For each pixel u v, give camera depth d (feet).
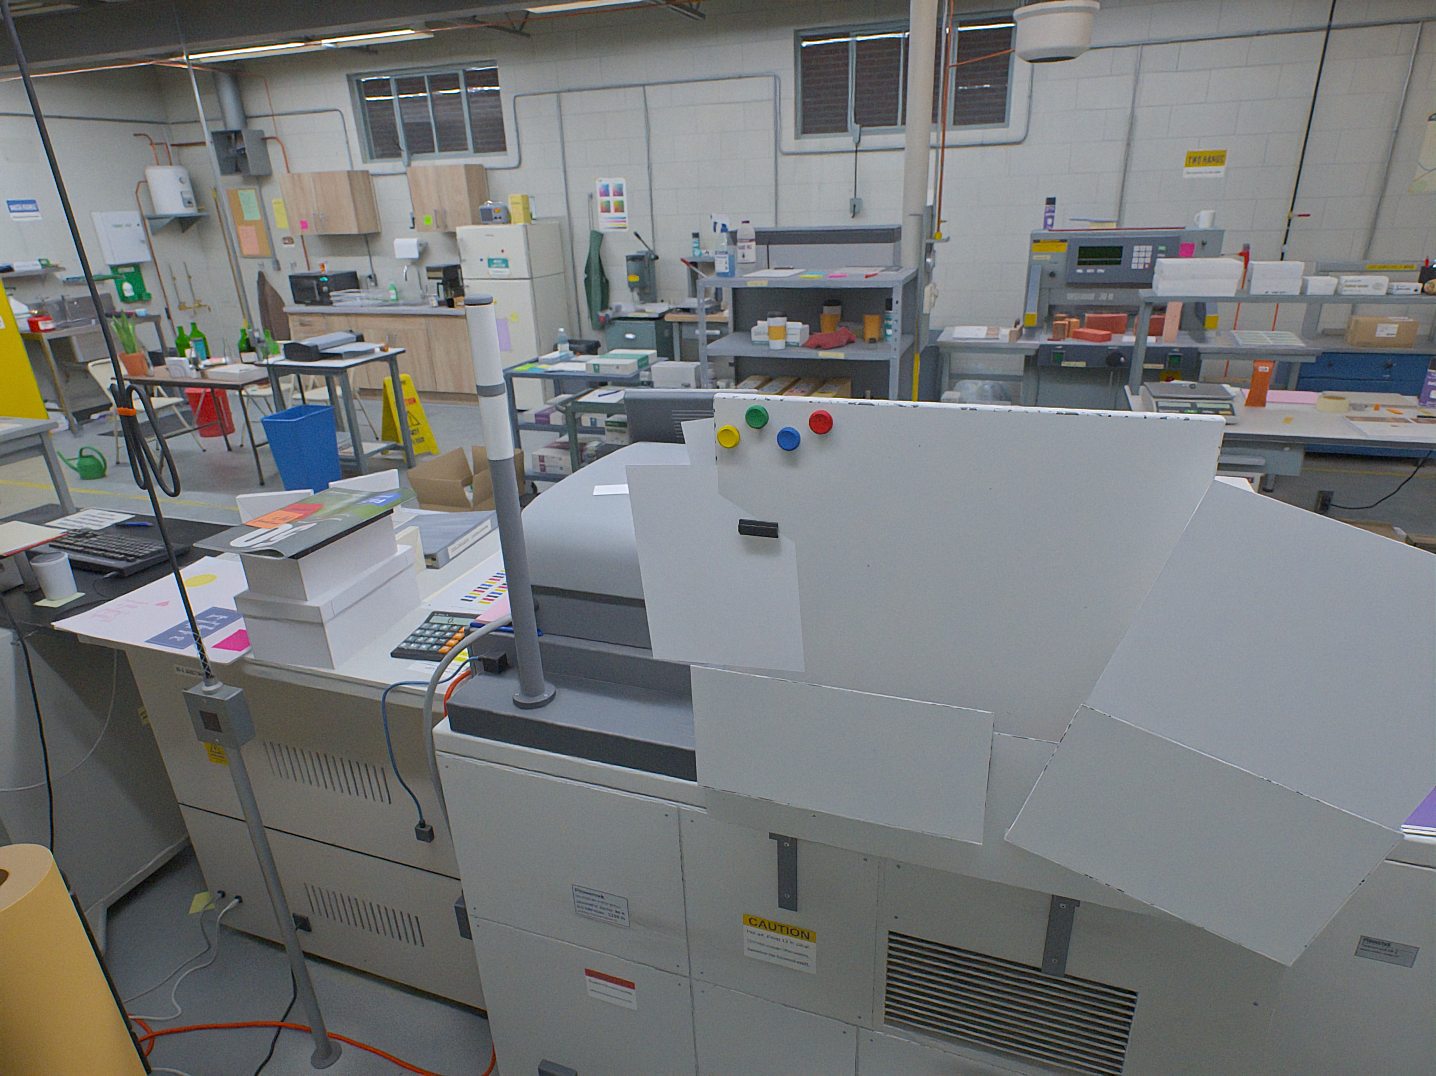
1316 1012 4.210
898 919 4.117
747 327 13.999
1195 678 2.868
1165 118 18.995
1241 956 3.562
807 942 4.373
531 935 5.135
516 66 23.502
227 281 29.767
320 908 6.887
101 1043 5.159
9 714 6.739
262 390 22.543
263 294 29.048
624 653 4.690
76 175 25.590
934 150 20.788
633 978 4.960
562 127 23.701
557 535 4.720
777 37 21.033
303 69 25.732
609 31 22.325
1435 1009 3.993
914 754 3.323
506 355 24.643
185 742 6.658
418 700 5.204
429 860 6.162
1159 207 19.656
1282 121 18.321
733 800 3.818
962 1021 4.245
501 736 4.609
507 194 25.001
